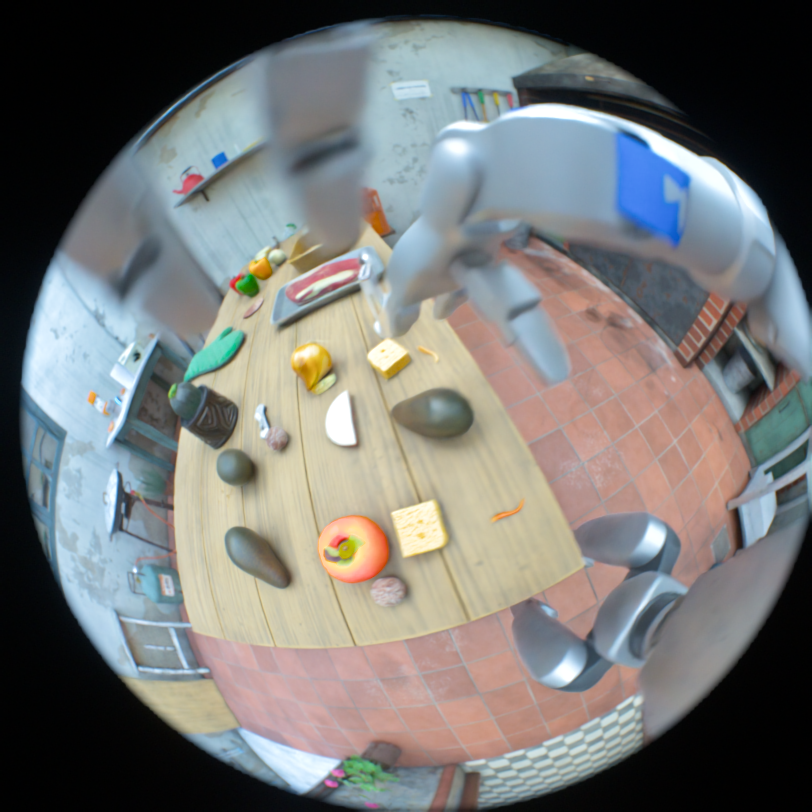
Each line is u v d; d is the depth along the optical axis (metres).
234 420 0.419
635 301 1.189
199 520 0.338
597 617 0.208
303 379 0.385
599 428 0.983
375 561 0.226
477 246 0.127
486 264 0.134
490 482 0.286
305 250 0.780
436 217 0.099
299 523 0.307
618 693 0.310
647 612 0.137
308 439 0.368
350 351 0.437
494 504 0.273
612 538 0.299
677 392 0.932
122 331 0.978
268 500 0.332
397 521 0.266
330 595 0.253
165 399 1.642
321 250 0.066
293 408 0.405
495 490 0.281
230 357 0.529
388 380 0.387
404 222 1.580
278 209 1.127
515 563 0.236
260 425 0.384
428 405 0.272
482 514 0.271
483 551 0.251
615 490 0.842
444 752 0.331
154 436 1.080
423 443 0.327
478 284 0.128
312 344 0.377
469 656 0.660
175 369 1.661
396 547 0.272
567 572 0.215
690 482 0.715
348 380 0.405
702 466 0.716
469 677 0.604
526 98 0.571
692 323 0.785
